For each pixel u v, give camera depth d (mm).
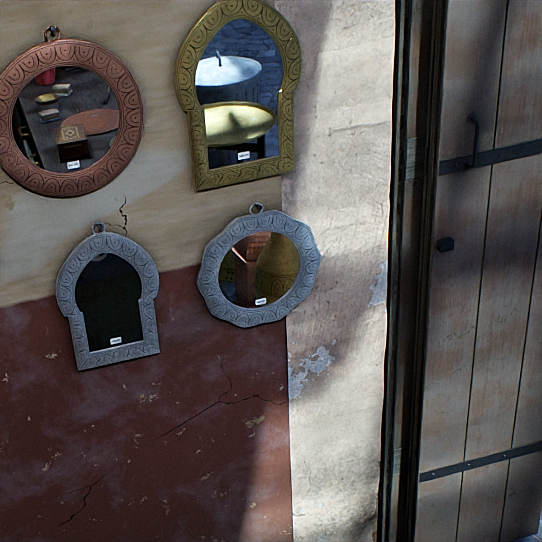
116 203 1917
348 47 1847
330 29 1823
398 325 2254
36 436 2182
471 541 2607
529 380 2340
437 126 1945
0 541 2328
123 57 1766
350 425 2357
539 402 2387
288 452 2361
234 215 1984
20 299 1988
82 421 2186
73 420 2179
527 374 2328
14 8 1682
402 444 2460
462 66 1859
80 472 2264
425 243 2097
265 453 2348
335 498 2475
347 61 1861
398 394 2367
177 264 2019
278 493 2428
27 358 2068
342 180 1996
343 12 1810
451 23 1807
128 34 1745
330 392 2286
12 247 1923
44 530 2337
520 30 1846
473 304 2175
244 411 2265
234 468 2354
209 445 2299
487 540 2620
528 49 1871
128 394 2172
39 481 2253
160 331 2099
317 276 2105
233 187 1950
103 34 1736
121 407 2187
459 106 1903
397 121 1950
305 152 1948
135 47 1760
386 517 2802
